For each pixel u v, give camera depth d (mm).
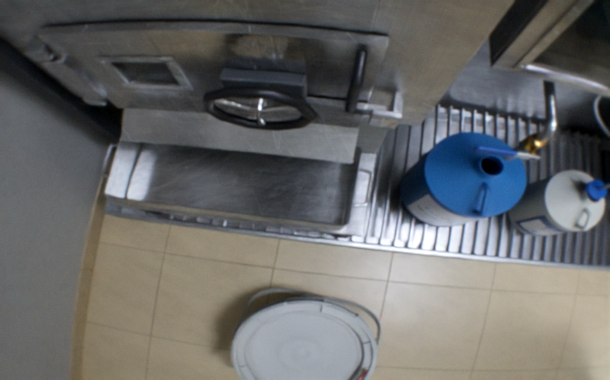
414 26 376
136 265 1166
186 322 1135
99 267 1164
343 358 891
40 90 610
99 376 1097
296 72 492
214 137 721
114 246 1176
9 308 765
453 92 1095
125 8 380
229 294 1151
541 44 428
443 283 1156
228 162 847
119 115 1169
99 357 1109
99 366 1104
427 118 1237
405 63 461
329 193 835
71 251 1037
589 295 1142
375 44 399
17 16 380
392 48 430
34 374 845
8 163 720
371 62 440
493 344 1119
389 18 368
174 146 854
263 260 1170
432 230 1173
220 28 403
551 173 1115
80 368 1087
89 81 555
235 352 863
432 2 327
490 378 1097
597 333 1116
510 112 1157
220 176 842
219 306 1145
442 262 1167
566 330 1122
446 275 1160
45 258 911
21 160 763
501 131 1231
